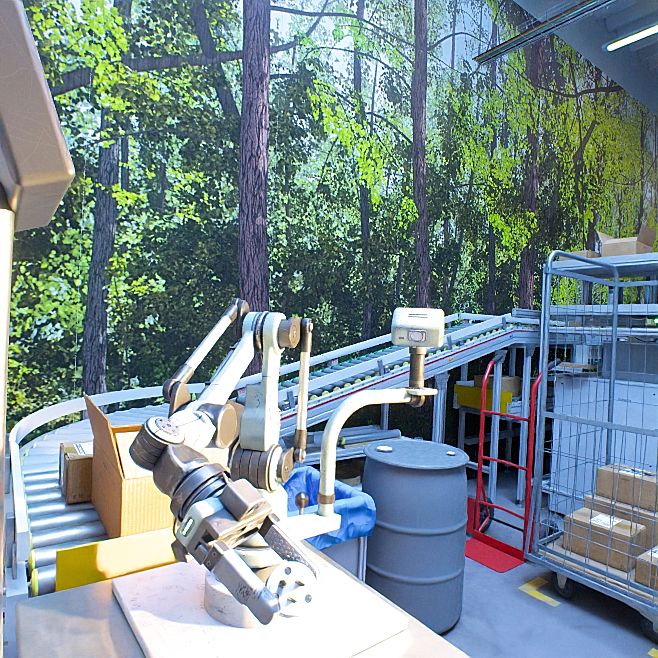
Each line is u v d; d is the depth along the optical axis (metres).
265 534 0.422
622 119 5.714
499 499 3.590
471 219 3.993
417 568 1.874
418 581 1.870
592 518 2.304
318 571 0.397
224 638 0.602
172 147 2.500
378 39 3.335
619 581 1.974
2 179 0.390
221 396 0.586
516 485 3.943
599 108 5.346
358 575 1.796
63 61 2.181
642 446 2.873
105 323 2.328
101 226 2.305
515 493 3.740
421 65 3.599
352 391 2.509
